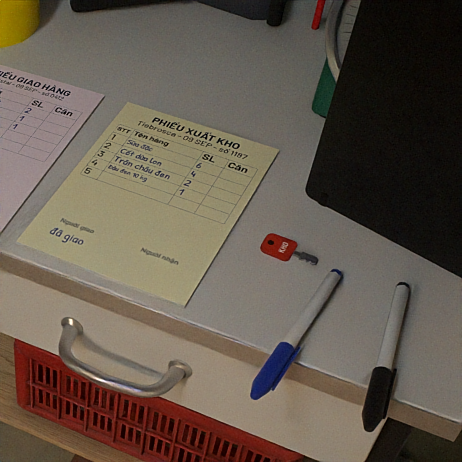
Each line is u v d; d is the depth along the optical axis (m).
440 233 0.714
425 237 0.726
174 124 0.847
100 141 0.834
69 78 0.900
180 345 0.749
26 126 0.849
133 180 0.800
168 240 0.753
